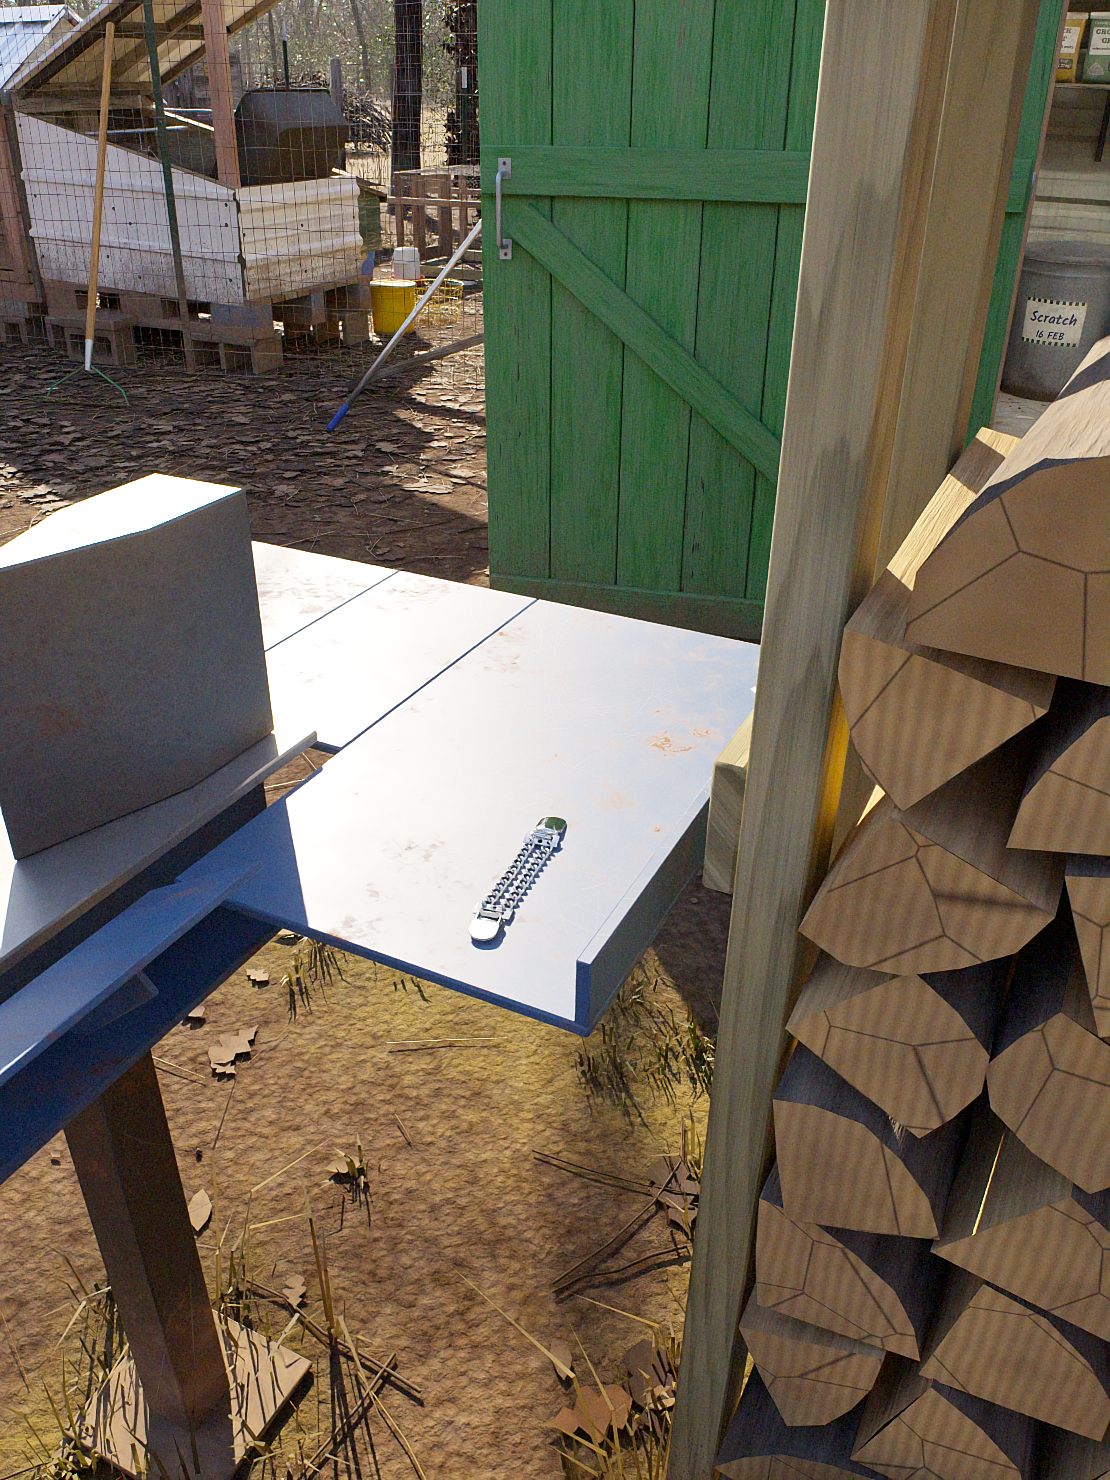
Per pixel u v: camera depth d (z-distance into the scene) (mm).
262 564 1367
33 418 4530
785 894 612
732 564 2441
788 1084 645
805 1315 716
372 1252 1348
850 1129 623
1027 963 606
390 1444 1155
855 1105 628
